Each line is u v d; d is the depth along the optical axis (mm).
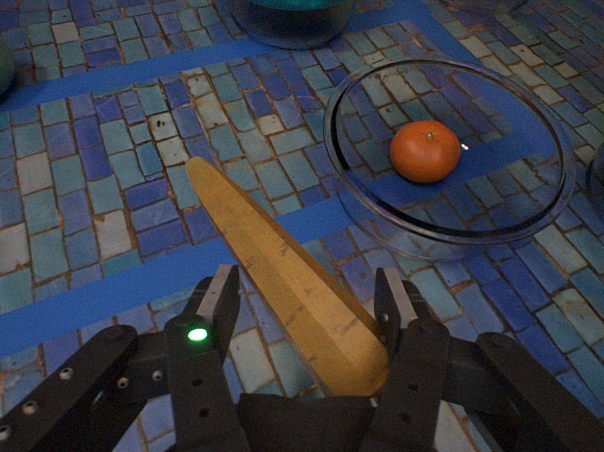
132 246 277
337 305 139
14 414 83
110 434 101
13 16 404
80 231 281
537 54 425
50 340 241
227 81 372
